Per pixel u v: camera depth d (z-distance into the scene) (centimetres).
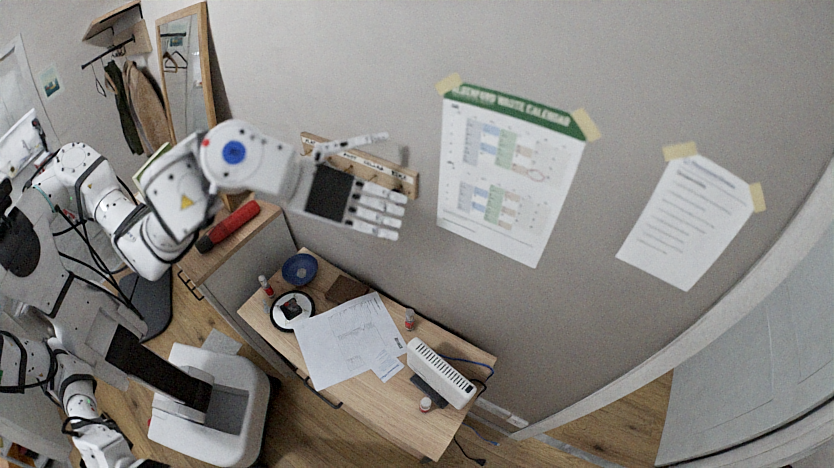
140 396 127.1
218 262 82.1
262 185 33.5
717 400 89.8
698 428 92.3
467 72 38.5
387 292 96.0
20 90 130.0
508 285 62.4
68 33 79.1
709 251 31.8
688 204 30.8
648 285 42.1
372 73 46.8
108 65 114.2
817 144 13.0
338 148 43.7
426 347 68.2
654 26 21.4
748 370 77.4
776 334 67.2
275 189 34.4
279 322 86.1
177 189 29.3
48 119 93.8
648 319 45.9
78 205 40.4
